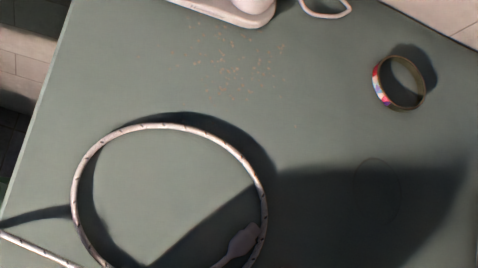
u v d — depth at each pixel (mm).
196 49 343
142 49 342
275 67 342
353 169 323
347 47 348
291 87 338
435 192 319
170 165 322
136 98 333
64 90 334
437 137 331
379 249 308
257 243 306
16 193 316
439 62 349
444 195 319
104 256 307
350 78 341
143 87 335
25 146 324
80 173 315
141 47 343
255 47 345
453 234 311
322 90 338
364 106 336
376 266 305
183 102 333
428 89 342
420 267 305
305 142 327
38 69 831
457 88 343
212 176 320
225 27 349
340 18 355
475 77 347
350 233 311
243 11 339
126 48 342
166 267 305
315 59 344
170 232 311
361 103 336
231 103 334
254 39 347
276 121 331
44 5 612
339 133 330
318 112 333
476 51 358
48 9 619
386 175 322
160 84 336
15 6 638
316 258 307
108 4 351
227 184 319
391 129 332
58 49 341
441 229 312
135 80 336
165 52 342
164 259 307
